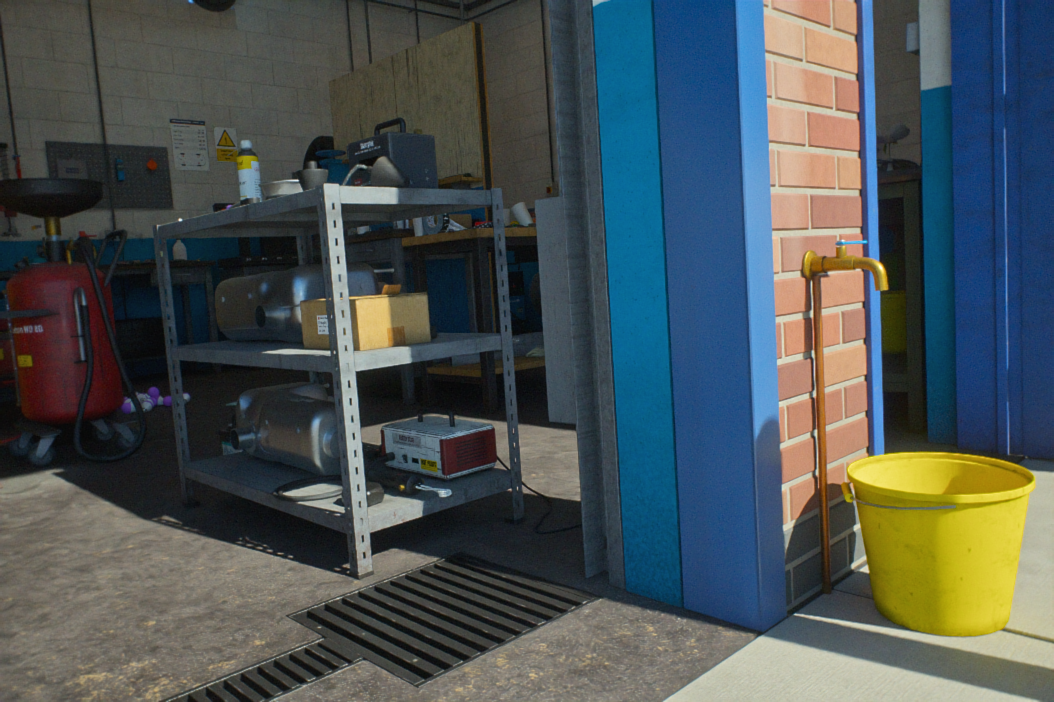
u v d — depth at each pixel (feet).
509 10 27.960
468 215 14.701
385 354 5.983
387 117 16.596
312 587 5.772
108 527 7.644
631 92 4.847
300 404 7.367
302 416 7.148
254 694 4.302
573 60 5.374
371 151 6.989
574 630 4.804
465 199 6.465
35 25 20.156
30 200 10.592
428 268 16.184
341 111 17.791
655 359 4.945
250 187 8.282
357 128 17.421
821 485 5.006
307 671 4.625
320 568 6.148
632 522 5.229
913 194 9.022
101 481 9.603
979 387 8.212
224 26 23.399
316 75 25.435
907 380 9.313
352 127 17.554
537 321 28.711
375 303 6.137
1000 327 7.976
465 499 6.536
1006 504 4.241
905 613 4.520
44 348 10.717
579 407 5.491
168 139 22.403
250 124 23.998
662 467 5.001
